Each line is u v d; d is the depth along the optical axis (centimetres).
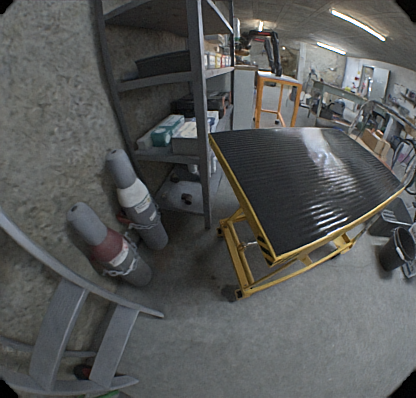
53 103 29.6
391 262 52.9
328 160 39.5
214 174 115.8
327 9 84.1
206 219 94.2
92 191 54.7
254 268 80.3
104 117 52.7
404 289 40.6
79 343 40.5
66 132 37.9
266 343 51.9
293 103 340.3
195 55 36.7
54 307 22.3
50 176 35.5
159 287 75.4
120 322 42.0
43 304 29.4
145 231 75.3
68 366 27.8
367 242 77.6
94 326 53.3
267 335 54.7
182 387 38.3
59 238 40.7
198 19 27.9
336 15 87.9
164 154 70.6
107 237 48.8
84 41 28.7
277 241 23.8
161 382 39.6
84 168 48.6
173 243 94.2
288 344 49.2
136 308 47.2
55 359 12.9
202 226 102.0
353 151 44.5
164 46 74.4
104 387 21.8
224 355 50.2
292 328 54.6
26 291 24.1
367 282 58.8
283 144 45.9
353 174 34.8
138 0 22.8
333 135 53.5
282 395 29.2
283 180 33.9
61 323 20.4
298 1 98.5
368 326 39.4
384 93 194.5
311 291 66.0
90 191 53.8
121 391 31.8
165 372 43.8
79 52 29.7
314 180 33.4
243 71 110.2
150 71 46.7
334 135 53.7
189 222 104.7
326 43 280.3
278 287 71.1
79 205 38.8
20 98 18.0
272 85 542.5
